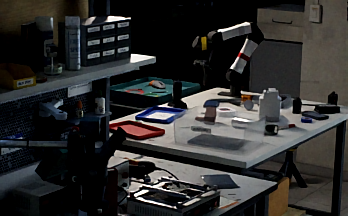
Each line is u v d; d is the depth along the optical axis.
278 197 5.007
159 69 9.177
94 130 2.826
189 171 3.830
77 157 2.842
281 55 6.583
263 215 3.716
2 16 3.187
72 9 3.508
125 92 5.191
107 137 3.704
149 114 4.717
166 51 9.240
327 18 6.201
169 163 3.939
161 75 9.124
